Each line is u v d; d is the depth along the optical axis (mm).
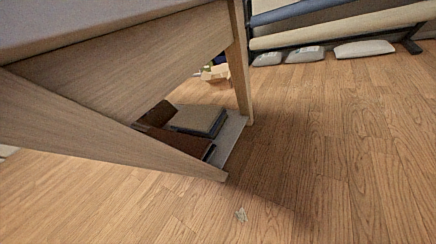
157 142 228
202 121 721
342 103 873
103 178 1020
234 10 336
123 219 729
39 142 113
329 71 1178
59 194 1034
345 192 536
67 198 976
